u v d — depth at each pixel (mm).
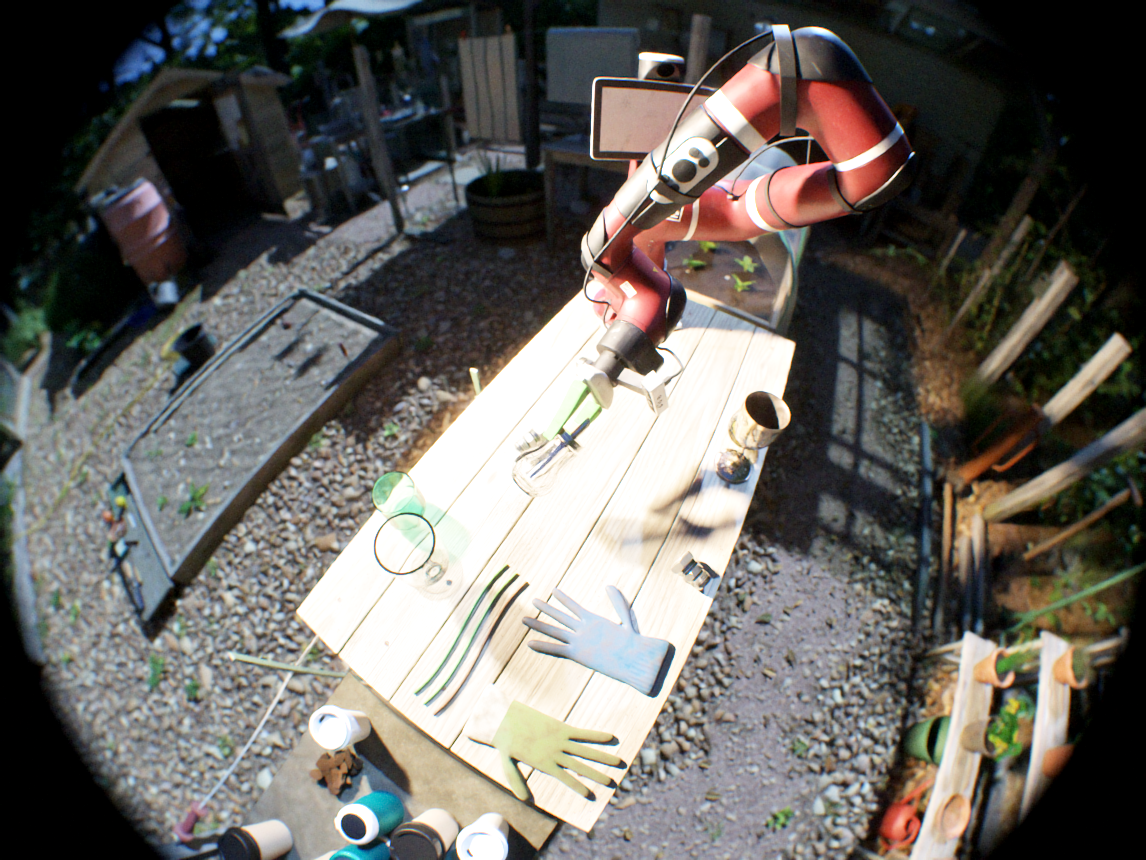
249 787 804
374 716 594
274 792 464
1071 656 513
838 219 3410
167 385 1895
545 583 616
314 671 743
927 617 1194
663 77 531
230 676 1026
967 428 1711
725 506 696
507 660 543
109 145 1564
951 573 1292
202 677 995
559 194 3253
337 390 1726
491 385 859
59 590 1030
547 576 623
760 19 2417
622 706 504
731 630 1240
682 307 612
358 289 2419
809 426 1770
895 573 1309
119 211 1699
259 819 420
